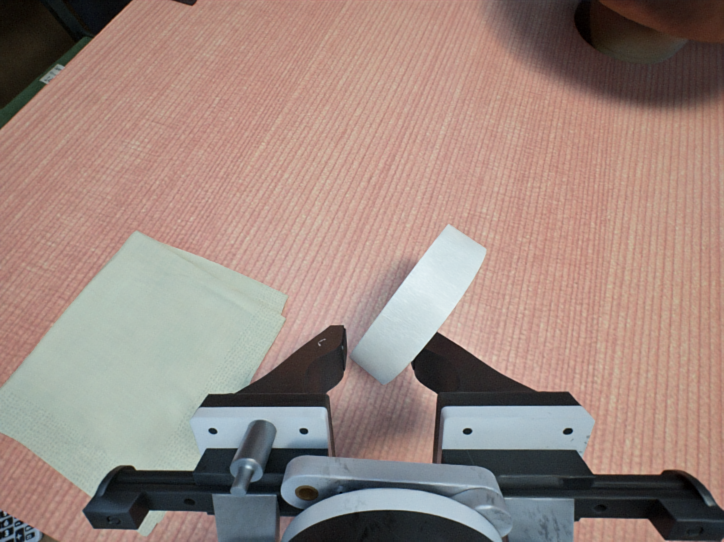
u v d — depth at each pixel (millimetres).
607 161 270
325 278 228
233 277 221
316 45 313
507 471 80
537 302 225
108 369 199
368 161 265
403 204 251
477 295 225
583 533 178
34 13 1393
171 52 305
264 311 212
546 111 289
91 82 289
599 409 201
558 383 206
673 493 78
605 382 206
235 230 239
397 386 203
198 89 289
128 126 272
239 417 86
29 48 1316
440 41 319
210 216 243
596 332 218
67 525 174
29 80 1253
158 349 204
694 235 246
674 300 227
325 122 279
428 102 290
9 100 1214
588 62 313
